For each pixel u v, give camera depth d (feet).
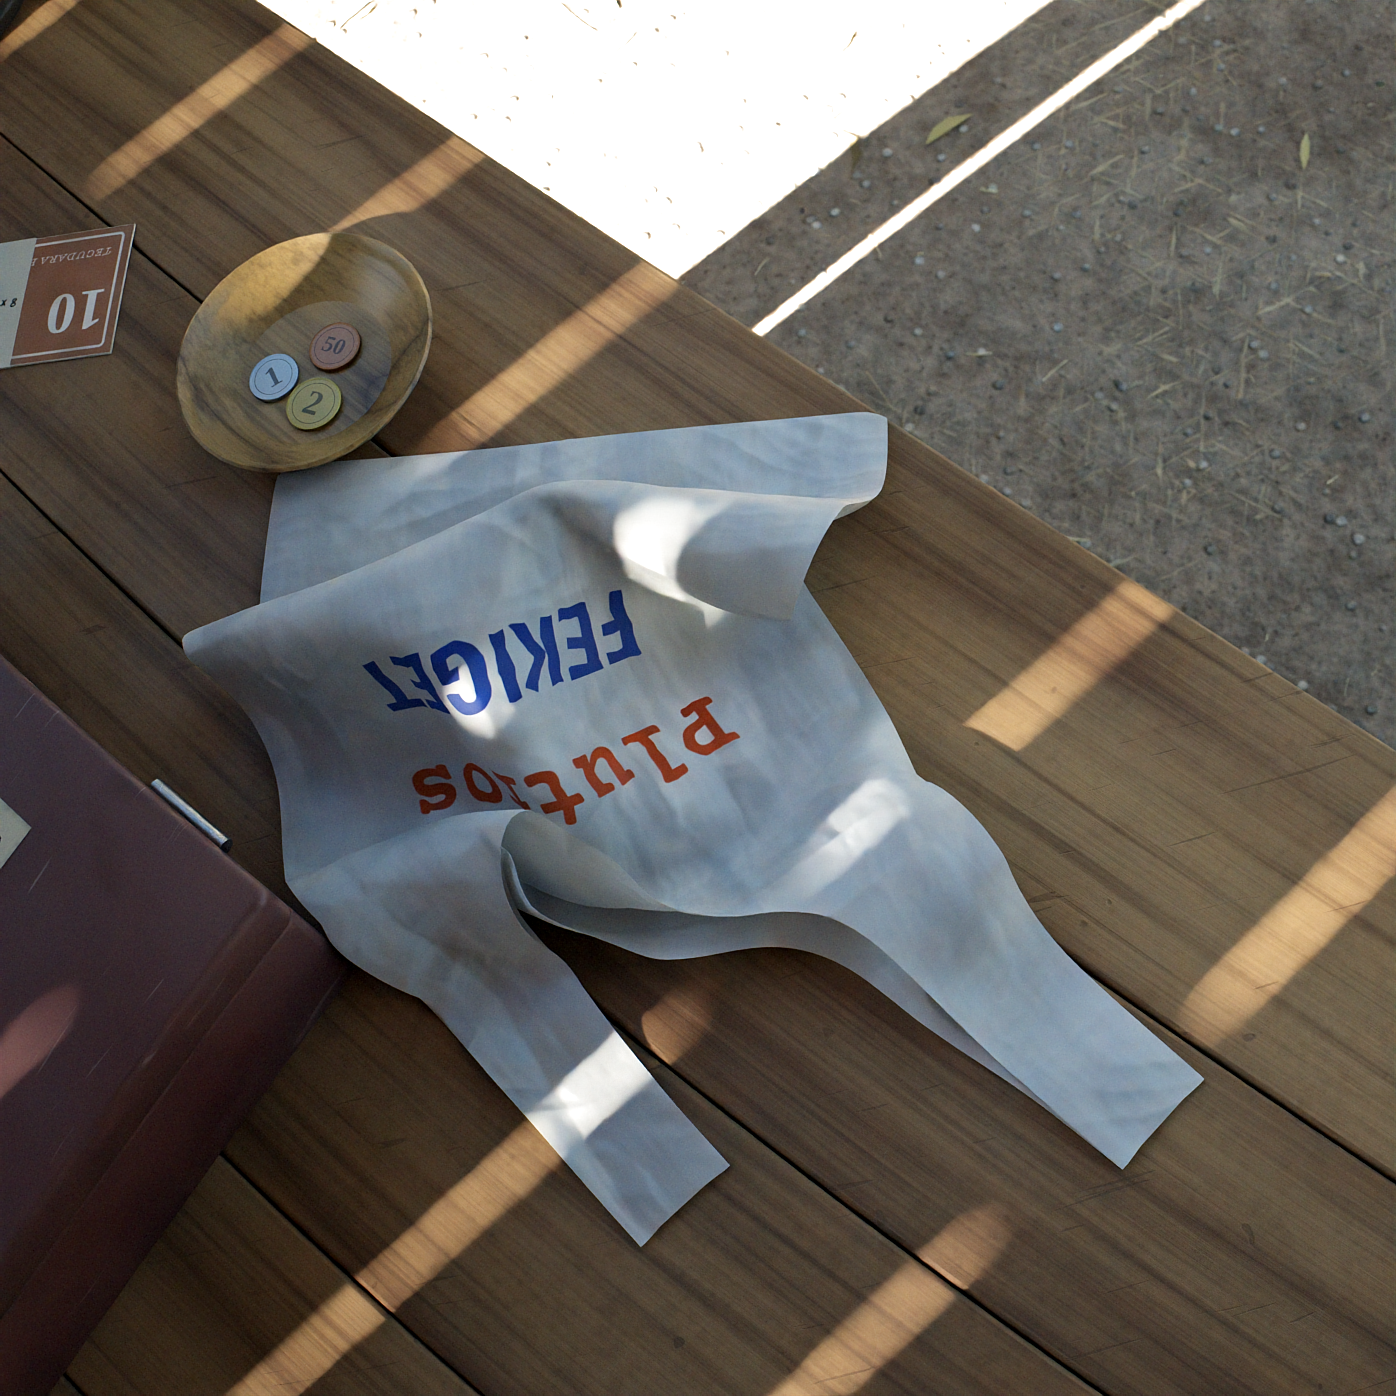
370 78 3.017
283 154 2.949
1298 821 2.517
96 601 2.601
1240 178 6.692
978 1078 2.362
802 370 2.789
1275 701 2.588
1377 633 5.969
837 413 2.760
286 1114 2.300
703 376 2.782
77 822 2.148
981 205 6.618
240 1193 2.251
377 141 2.960
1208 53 6.932
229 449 2.652
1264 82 6.880
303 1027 2.322
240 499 2.678
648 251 6.511
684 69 6.848
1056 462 6.200
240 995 2.156
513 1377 2.175
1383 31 6.999
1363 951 2.444
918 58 6.892
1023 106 6.807
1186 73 6.888
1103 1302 2.247
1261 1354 2.224
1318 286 6.511
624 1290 2.230
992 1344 2.221
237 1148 2.276
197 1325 2.173
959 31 6.951
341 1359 2.169
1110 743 2.557
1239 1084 2.368
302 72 3.023
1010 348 6.378
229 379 2.738
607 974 2.402
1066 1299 2.247
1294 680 5.894
